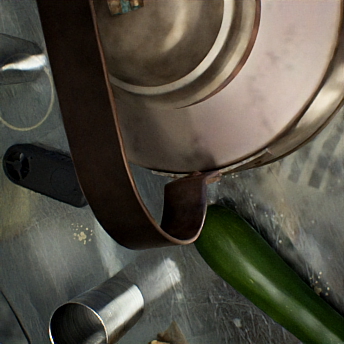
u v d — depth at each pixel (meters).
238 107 0.317
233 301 0.502
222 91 0.316
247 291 0.446
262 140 0.321
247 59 0.307
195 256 0.511
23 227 0.585
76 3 0.216
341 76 0.330
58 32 0.221
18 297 0.600
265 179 0.476
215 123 0.324
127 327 0.503
